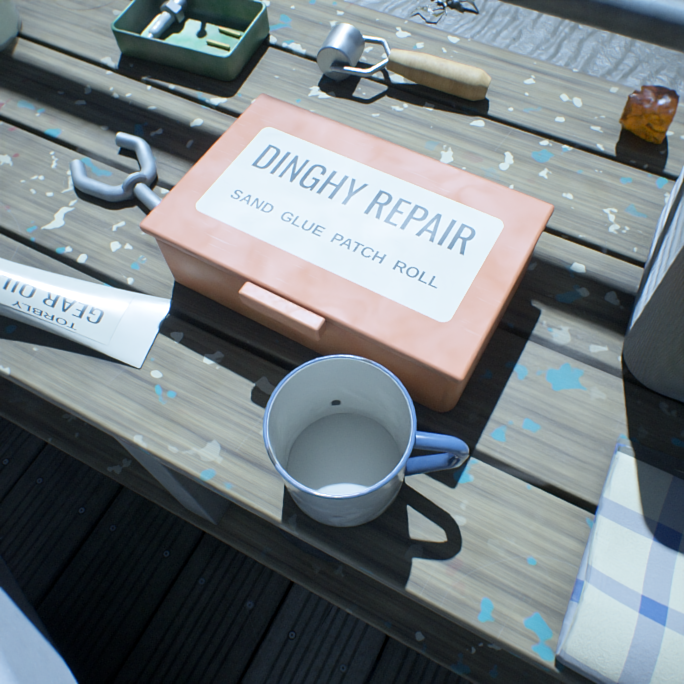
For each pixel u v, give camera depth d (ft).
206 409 1.427
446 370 1.215
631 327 1.413
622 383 1.441
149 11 2.114
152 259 1.638
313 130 1.545
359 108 1.906
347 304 1.293
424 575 1.243
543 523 1.289
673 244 1.209
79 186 1.726
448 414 1.411
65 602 2.826
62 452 3.173
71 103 1.939
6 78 2.002
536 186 1.740
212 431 1.400
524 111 1.888
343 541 1.278
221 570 2.880
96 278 1.667
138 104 1.932
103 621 2.784
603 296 1.558
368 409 1.360
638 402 1.417
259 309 1.324
